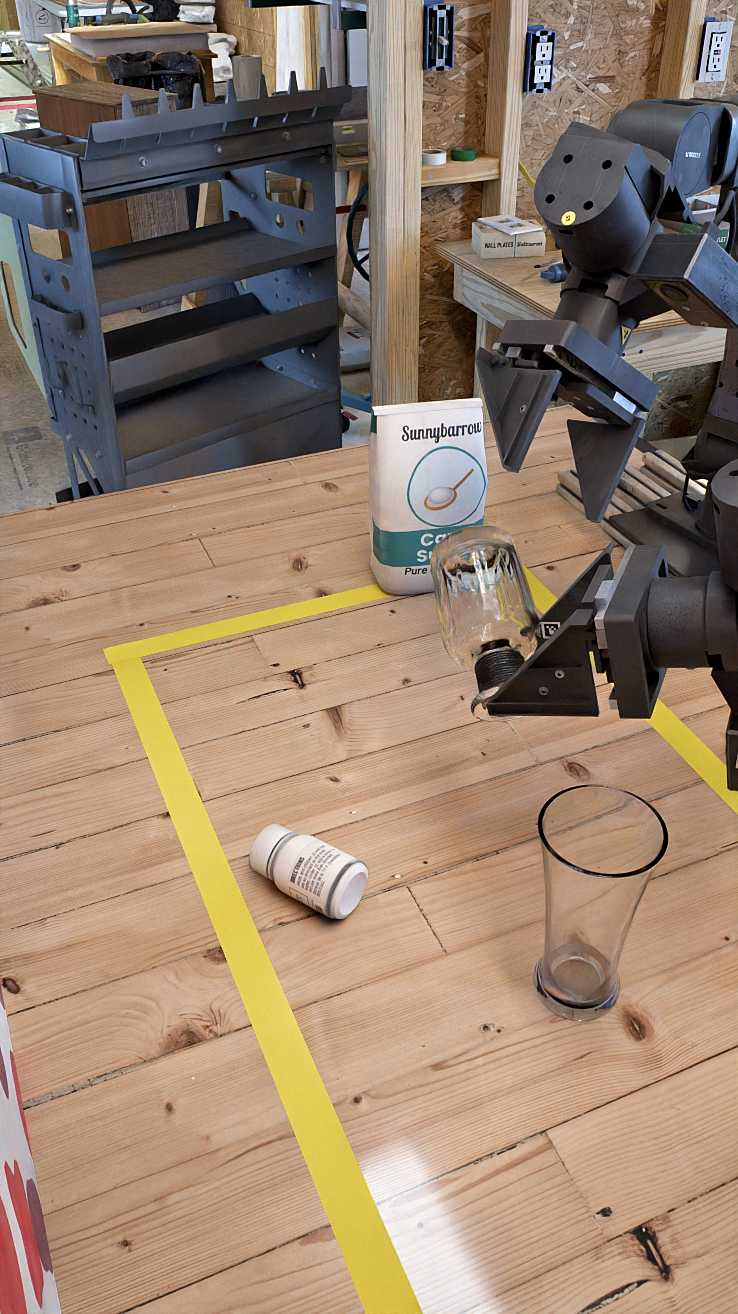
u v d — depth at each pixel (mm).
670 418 2718
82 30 5270
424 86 2016
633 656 618
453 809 892
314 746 959
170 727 982
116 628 1114
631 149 656
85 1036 718
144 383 2321
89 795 910
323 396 2707
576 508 1316
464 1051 706
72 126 4178
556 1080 688
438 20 1872
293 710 1000
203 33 5108
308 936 785
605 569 657
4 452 3338
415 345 2228
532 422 702
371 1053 706
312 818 885
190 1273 593
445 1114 670
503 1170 640
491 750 952
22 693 1026
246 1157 648
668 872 832
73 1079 692
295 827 877
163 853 854
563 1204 622
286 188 3145
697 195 2386
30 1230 543
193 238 2639
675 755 944
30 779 926
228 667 1056
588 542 1248
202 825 879
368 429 3445
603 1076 690
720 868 835
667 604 628
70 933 789
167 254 2552
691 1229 609
